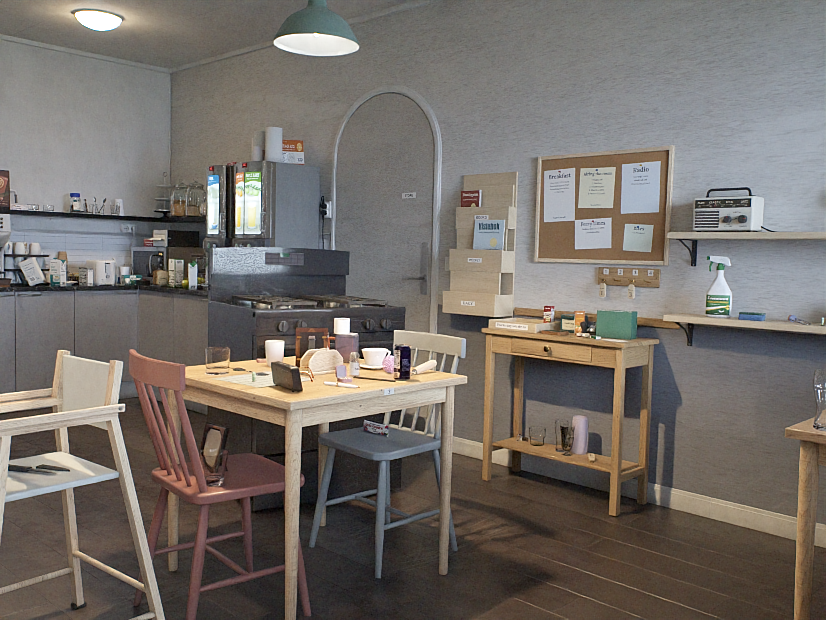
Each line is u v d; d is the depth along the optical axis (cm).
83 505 364.2
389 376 283.7
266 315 349.7
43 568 293.1
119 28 562.4
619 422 361.2
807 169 334.1
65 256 624.4
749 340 352.8
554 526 349.9
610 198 396.4
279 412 243.1
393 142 501.1
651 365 379.4
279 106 583.5
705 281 365.6
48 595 270.8
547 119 422.2
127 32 572.2
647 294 385.7
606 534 341.6
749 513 354.4
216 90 640.1
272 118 589.9
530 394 435.8
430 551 316.9
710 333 364.8
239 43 593.1
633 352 367.4
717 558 318.1
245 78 611.8
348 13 511.6
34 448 463.9
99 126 647.2
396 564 302.9
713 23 359.4
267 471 261.4
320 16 268.9
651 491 386.6
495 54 444.6
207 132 651.5
